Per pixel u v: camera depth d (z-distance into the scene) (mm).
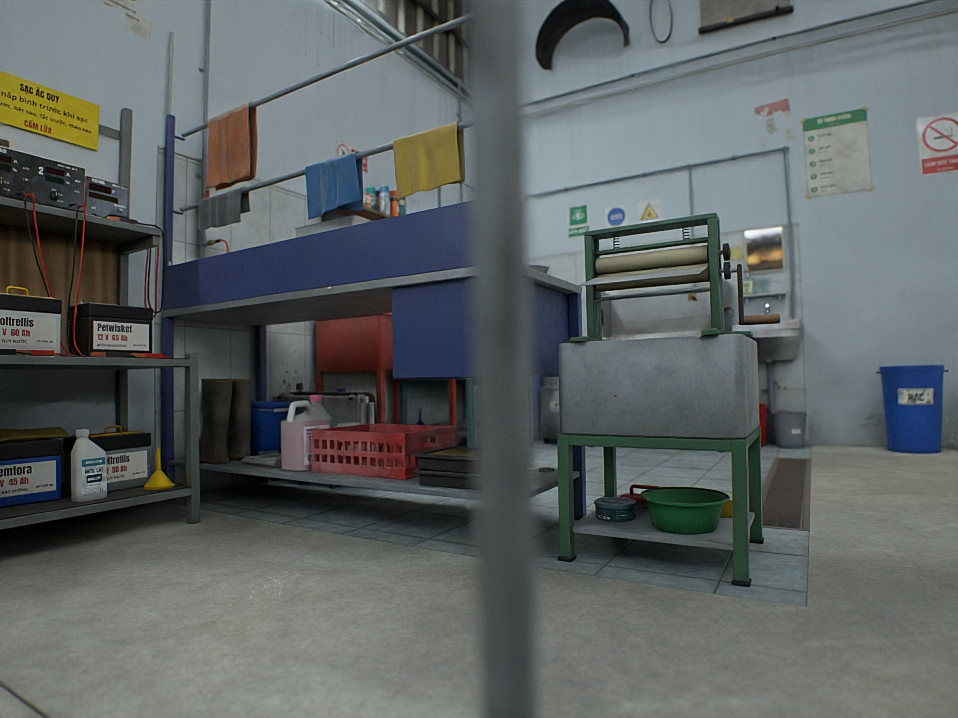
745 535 1372
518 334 303
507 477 297
